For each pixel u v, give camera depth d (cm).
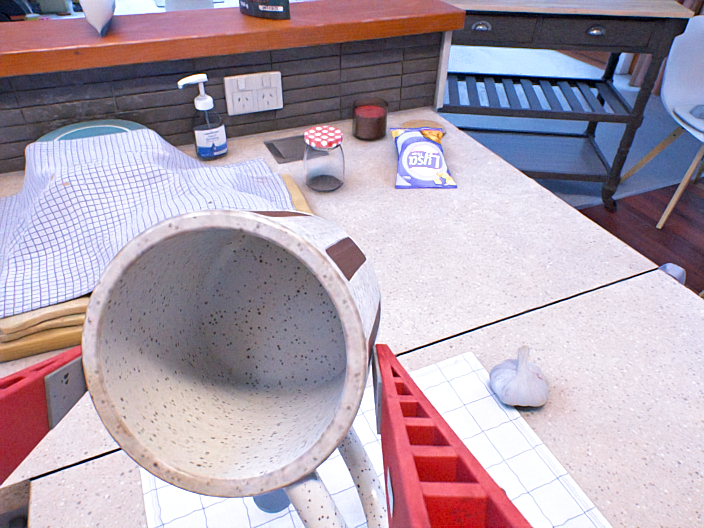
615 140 325.7
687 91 250.0
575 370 61.9
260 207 67.9
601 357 63.6
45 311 61.5
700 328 67.9
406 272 76.0
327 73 110.7
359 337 14.6
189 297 21.7
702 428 56.0
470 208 90.2
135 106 98.8
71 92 93.1
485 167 102.4
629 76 422.3
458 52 468.5
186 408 18.6
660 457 53.1
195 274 21.4
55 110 93.7
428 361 62.6
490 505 8.5
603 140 325.5
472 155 106.4
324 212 88.5
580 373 61.6
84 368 15.6
